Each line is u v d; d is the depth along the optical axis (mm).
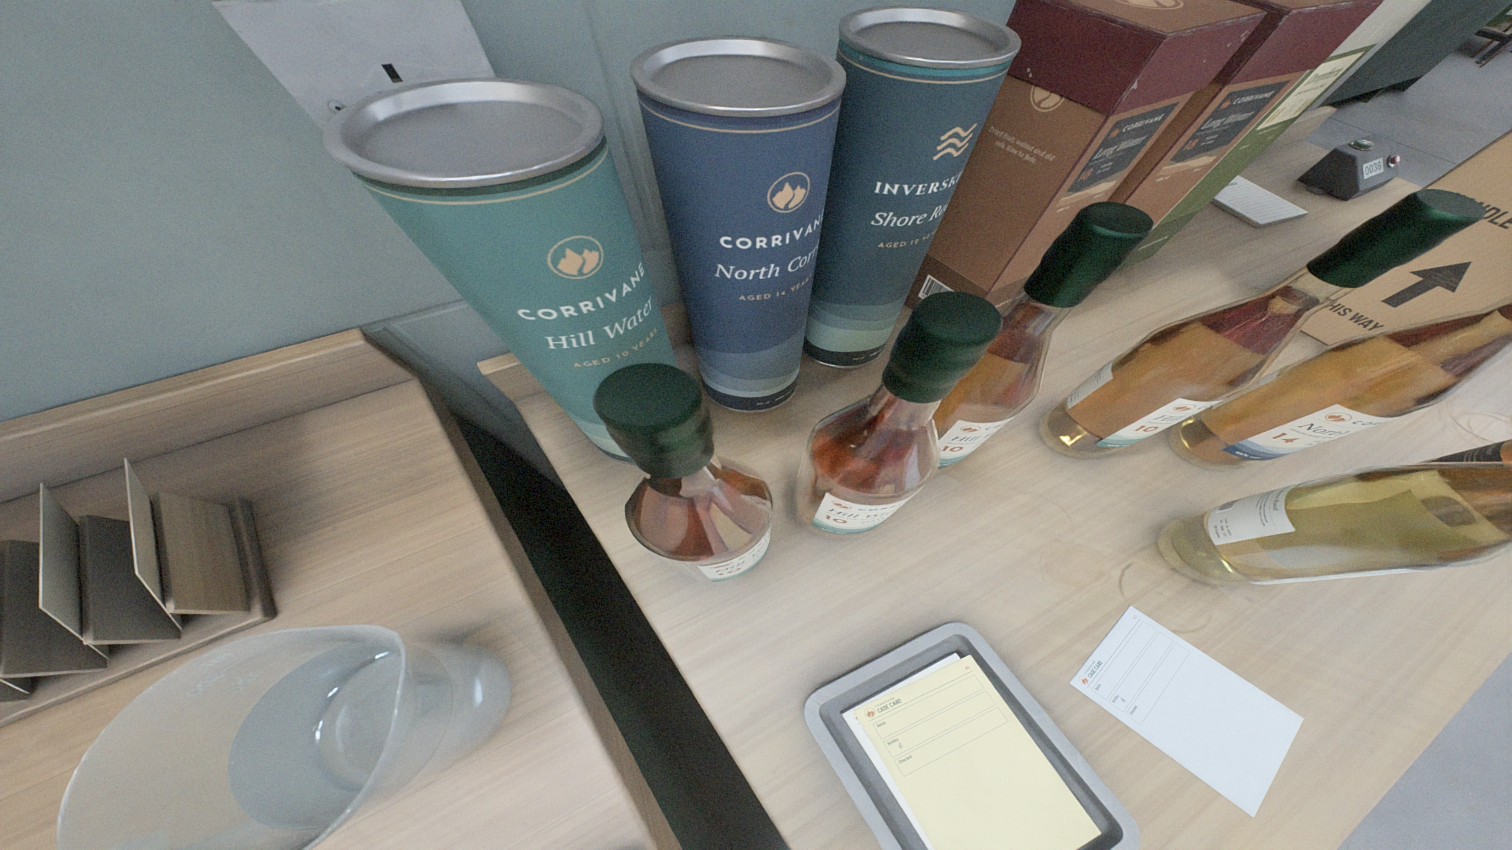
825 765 325
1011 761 318
